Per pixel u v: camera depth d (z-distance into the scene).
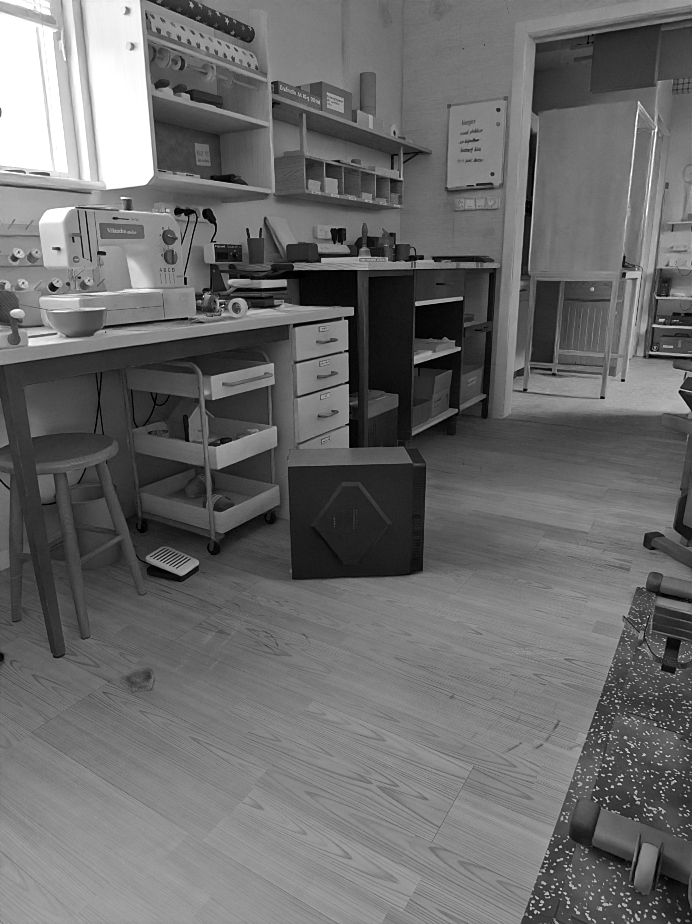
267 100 2.231
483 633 1.562
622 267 4.281
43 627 1.600
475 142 3.378
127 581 1.837
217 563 1.947
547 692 1.341
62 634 1.470
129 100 1.827
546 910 0.870
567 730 1.229
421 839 0.995
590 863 0.936
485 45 3.225
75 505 1.824
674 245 5.847
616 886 0.899
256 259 2.543
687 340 5.871
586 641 1.522
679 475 2.711
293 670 1.426
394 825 1.022
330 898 0.900
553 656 1.465
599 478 2.683
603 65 3.915
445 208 3.577
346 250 2.600
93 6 1.803
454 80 3.356
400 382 2.802
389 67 3.368
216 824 1.026
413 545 1.824
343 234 3.110
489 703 1.310
